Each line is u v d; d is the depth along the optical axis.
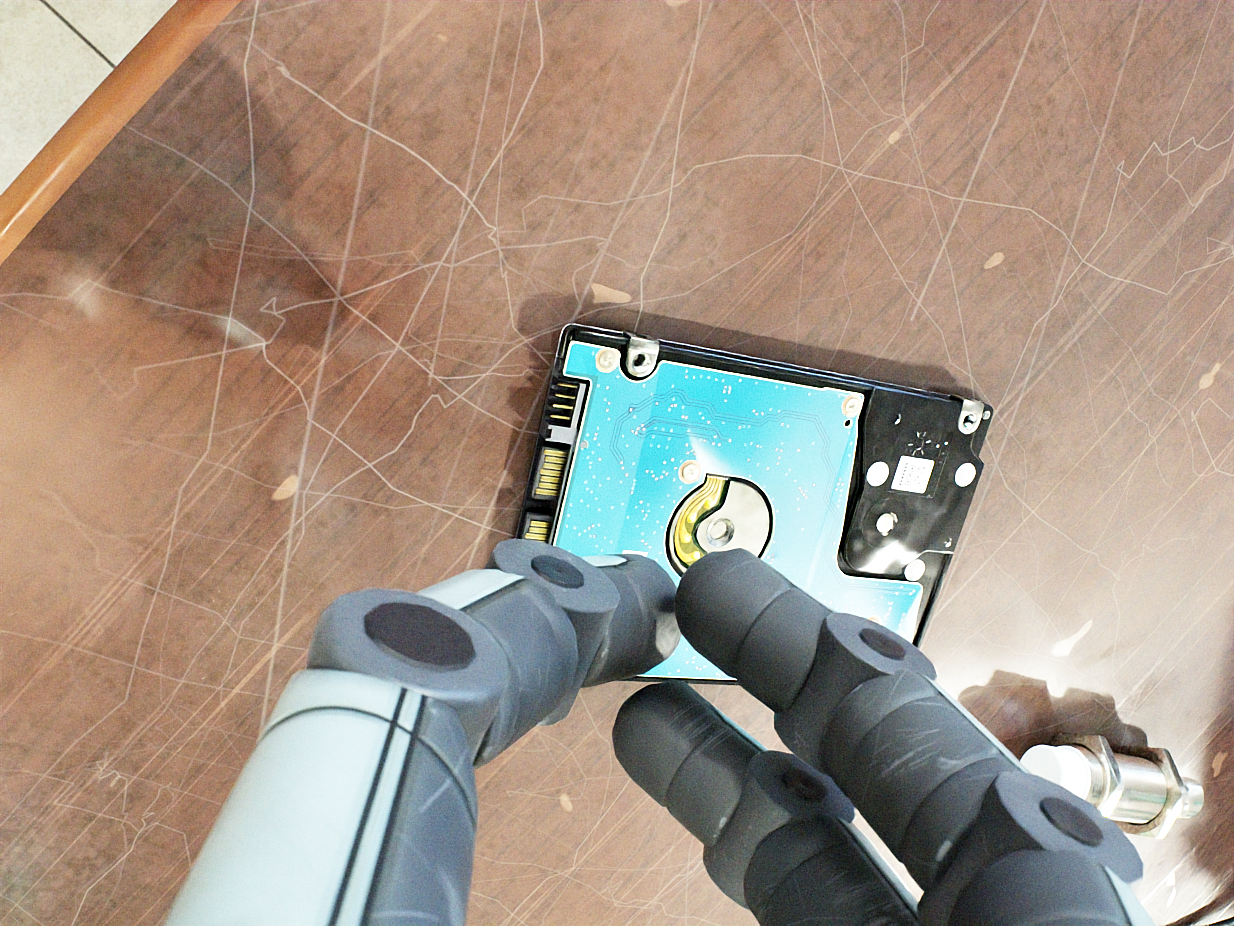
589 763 0.219
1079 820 0.103
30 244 0.150
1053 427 0.230
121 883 0.191
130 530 0.169
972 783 0.107
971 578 0.238
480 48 0.162
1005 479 0.231
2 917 0.185
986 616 0.244
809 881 0.122
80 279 0.154
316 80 0.156
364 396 0.175
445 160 0.166
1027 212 0.208
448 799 0.085
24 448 0.159
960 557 0.234
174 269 0.158
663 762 0.141
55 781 0.180
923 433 0.210
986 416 0.219
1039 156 0.204
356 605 0.105
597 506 0.191
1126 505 0.248
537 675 0.118
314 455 0.176
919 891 0.272
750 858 0.132
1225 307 0.237
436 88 0.162
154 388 0.163
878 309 0.204
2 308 0.151
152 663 0.179
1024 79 0.197
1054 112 0.202
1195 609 0.271
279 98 0.155
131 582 0.172
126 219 0.153
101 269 0.154
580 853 0.227
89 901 0.190
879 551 0.217
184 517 0.172
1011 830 0.098
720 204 0.185
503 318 0.179
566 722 0.213
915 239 0.201
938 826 0.106
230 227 0.159
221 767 0.190
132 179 0.152
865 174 0.193
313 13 0.152
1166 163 0.216
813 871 0.123
